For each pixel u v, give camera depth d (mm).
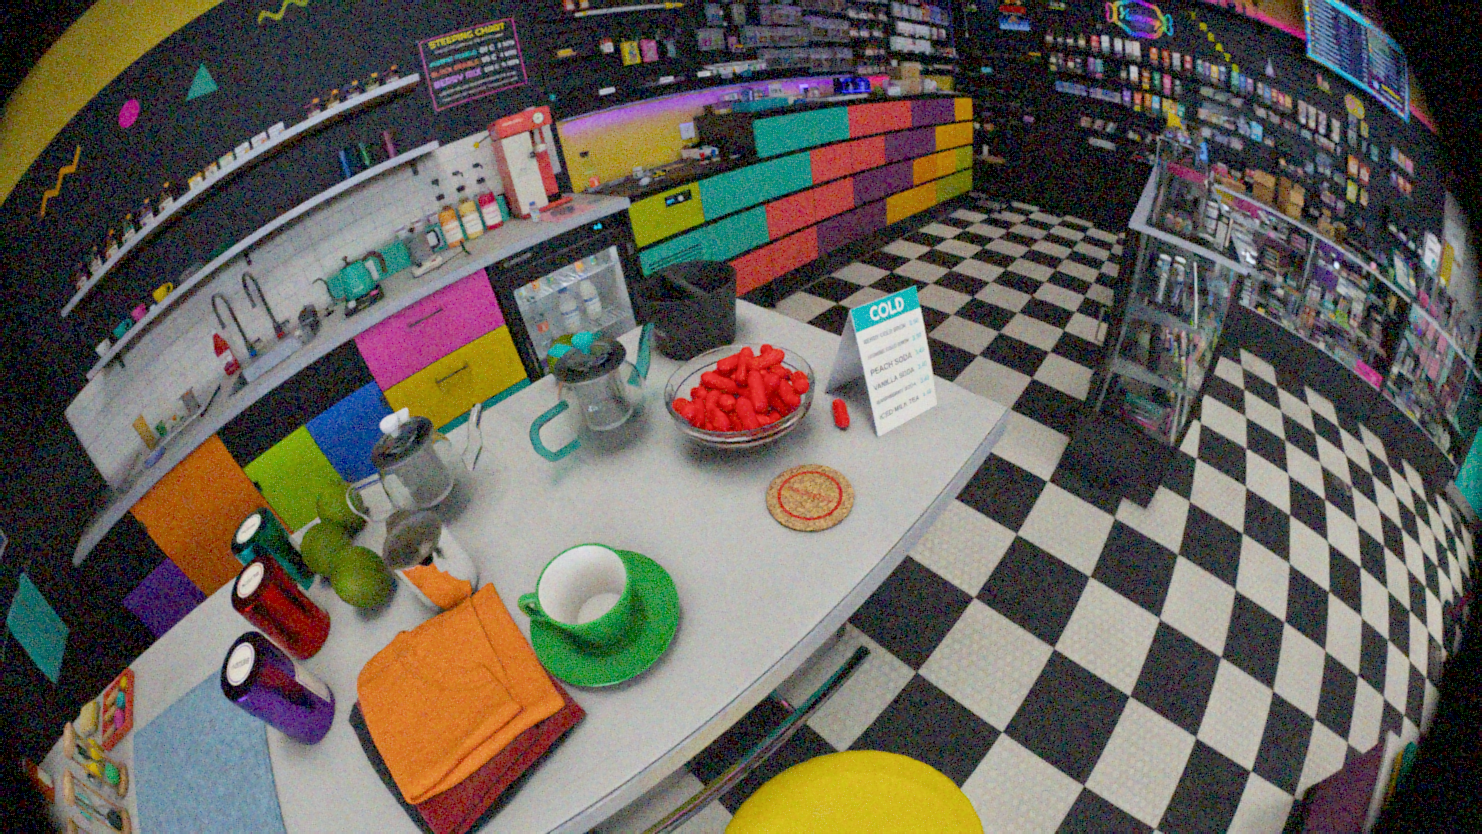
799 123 2302
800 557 432
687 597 417
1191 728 675
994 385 1960
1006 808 752
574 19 1739
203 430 993
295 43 1018
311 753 288
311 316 1440
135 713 241
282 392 1198
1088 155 3222
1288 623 691
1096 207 3430
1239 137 1818
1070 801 699
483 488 572
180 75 684
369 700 317
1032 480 1519
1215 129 1992
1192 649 847
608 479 553
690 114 2402
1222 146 2018
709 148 2367
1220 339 851
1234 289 759
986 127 3805
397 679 342
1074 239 3222
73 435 735
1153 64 2079
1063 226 3479
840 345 539
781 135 2265
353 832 231
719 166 2126
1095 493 1400
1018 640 1097
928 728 981
